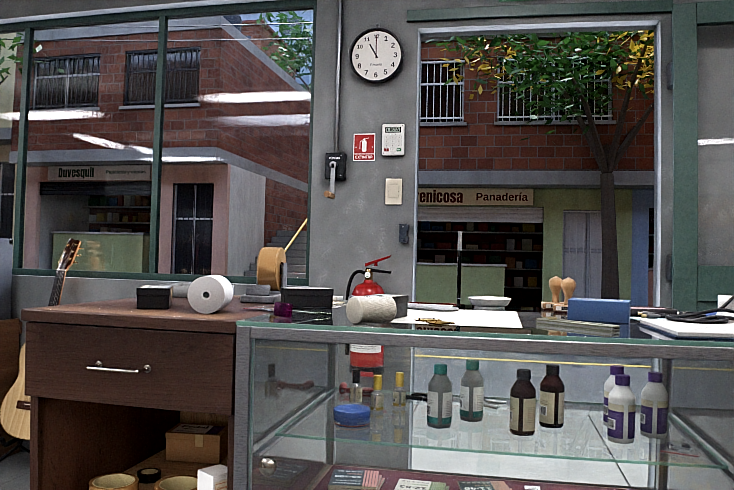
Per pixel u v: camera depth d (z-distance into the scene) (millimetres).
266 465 995
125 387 1083
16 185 3296
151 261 3117
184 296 1530
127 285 3074
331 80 2894
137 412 1474
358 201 2850
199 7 3108
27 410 2864
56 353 1113
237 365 1035
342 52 2887
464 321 1120
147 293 1191
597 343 923
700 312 1204
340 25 2861
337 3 2899
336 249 2864
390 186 2804
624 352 914
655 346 906
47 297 3166
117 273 3154
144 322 1072
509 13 2718
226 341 1047
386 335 987
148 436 1522
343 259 2856
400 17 2837
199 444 1498
